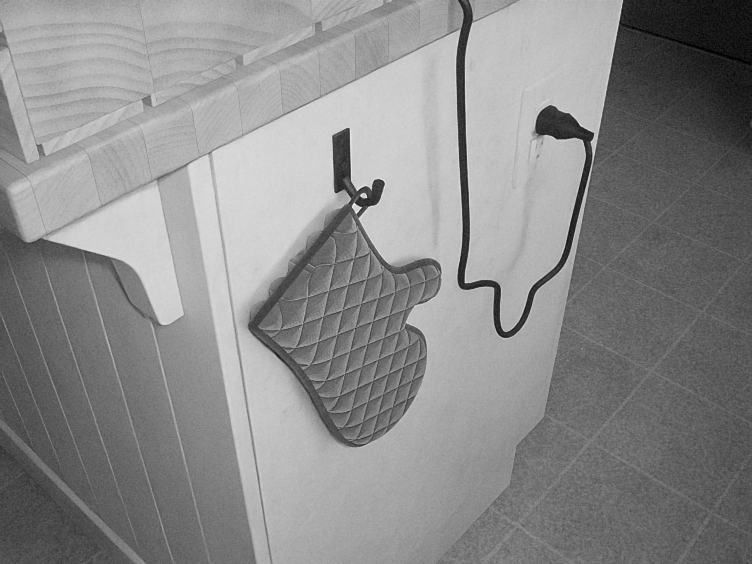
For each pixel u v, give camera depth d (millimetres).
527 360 1174
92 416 973
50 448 1219
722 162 2164
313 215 650
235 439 704
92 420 981
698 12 2659
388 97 658
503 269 974
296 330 638
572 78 895
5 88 397
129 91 455
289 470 795
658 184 2081
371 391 773
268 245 624
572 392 1533
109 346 809
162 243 595
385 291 714
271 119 532
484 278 944
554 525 1311
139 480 970
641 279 1788
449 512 1204
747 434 1452
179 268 612
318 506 875
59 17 403
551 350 1238
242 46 506
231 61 504
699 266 1823
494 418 1175
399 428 945
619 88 2495
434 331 905
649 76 2560
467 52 716
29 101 410
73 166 433
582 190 871
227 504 799
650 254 1857
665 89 2492
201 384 693
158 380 759
